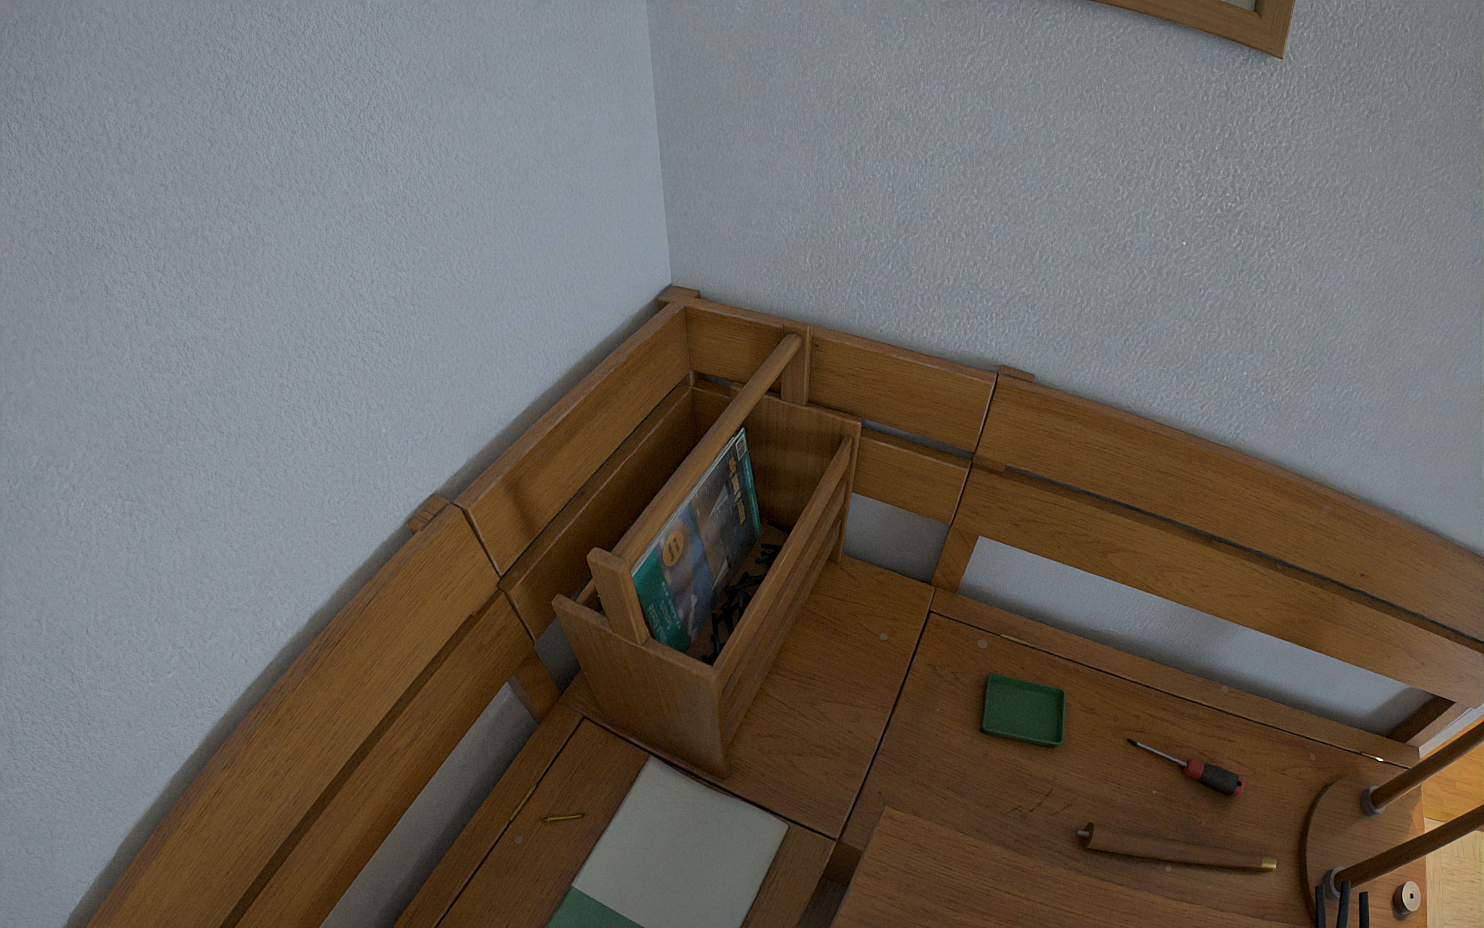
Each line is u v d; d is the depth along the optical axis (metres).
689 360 0.882
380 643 0.505
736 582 0.915
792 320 0.739
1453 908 0.612
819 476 0.879
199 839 0.342
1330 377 0.485
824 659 0.873
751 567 0.934
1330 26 0.289
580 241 0.667
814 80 0.589
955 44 0.497
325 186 0.376
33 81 0.159
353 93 0.363
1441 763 0.430
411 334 0.502
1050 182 0.543
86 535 0.276
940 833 0.437
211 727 0.393
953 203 0.611
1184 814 0.642
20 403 0.216
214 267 0.320
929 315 0.717
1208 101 0.406
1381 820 0.527
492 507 0.594
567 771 0.762
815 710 0.817
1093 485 0.687
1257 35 0.326
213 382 0.346
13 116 0.157
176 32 0.225
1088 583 0.856
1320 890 0.318
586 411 0.693
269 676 0.446
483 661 0.655
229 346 0.350
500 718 0.806
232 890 0.369
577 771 0.762
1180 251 0.513
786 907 0.630
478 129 0.483
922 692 0.825
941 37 0.499
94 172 0.219
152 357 0.297
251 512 0.402
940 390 0.715
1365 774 0.601
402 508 0.553
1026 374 0.684
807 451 0.858
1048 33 0.447
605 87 0.604
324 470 0.458
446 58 0.420
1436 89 0.252
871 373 0.748
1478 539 0.434
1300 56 0.325
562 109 0.563
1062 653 0.848
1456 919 0.591
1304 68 0.330
